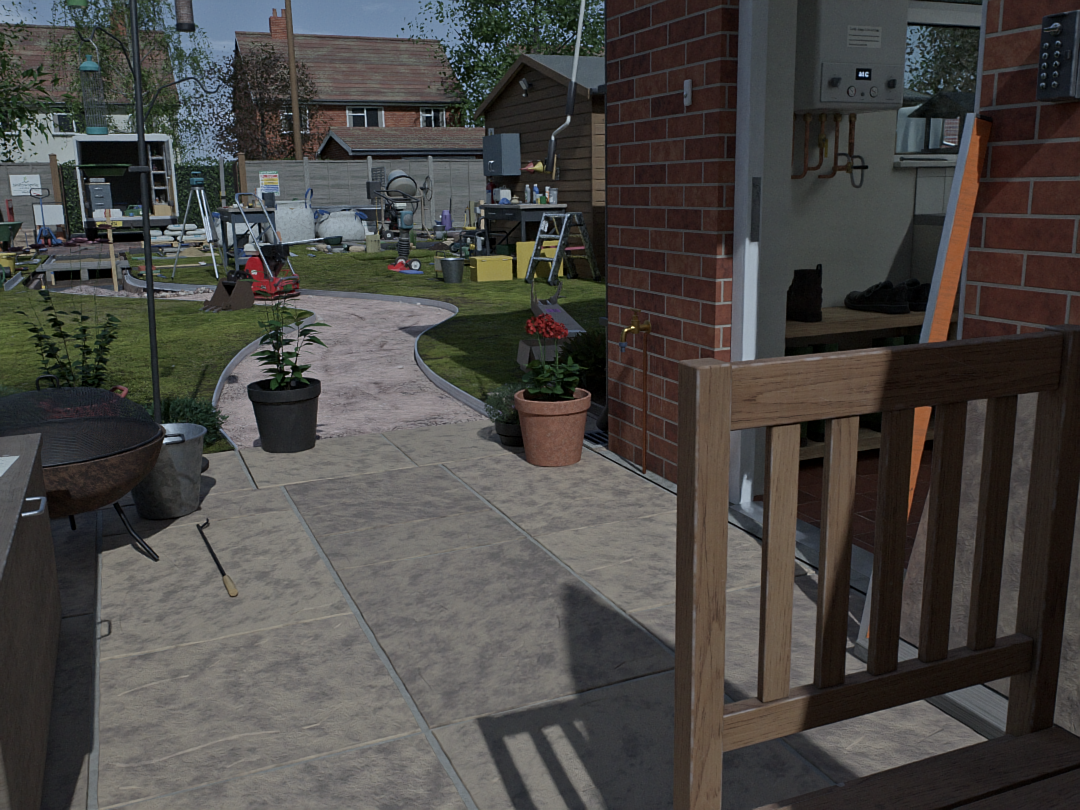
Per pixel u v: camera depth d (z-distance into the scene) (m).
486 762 1.819
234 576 2.726
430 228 25.649
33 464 2.060
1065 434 1.023
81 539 3.031
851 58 3.351
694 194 3.154
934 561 1.005
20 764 1.476
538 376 3.677
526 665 2.187
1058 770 1.027
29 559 1.875
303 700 2.049
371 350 6.848
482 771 1.789
